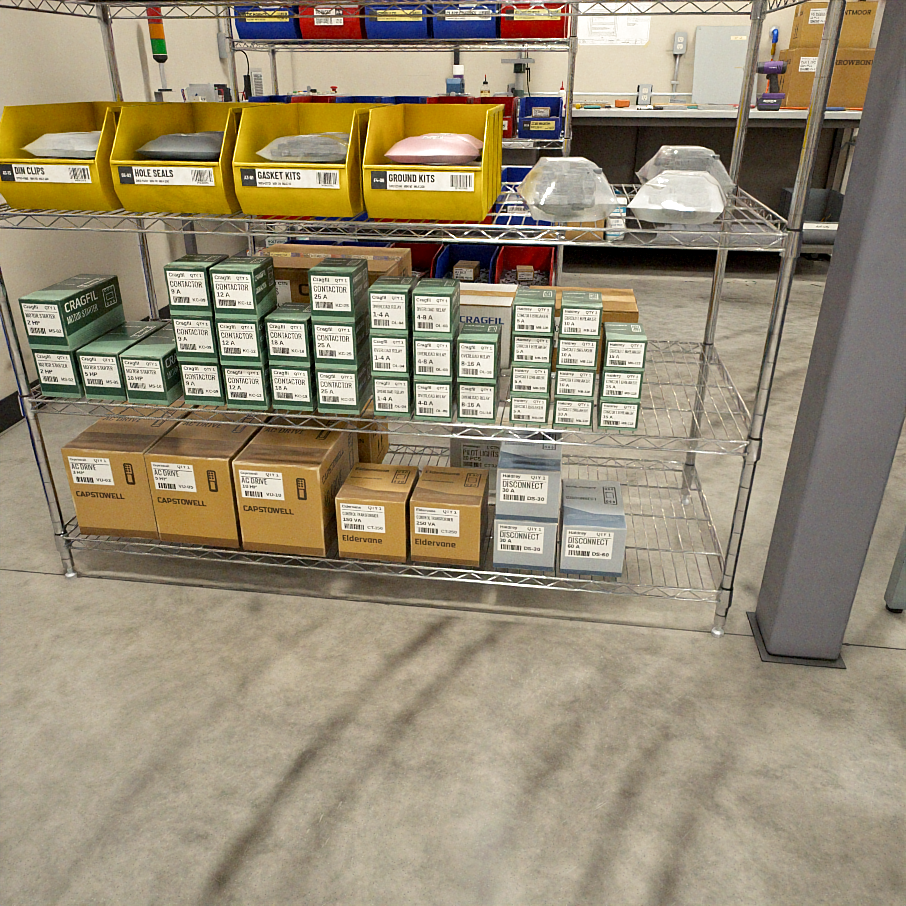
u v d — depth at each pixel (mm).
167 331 1725
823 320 1396
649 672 1571
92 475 1731
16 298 2647
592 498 1719
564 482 1786
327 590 1817
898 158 1182
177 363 1640
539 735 1421
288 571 1886
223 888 1153
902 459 2441
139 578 1859
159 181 1421
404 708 1480
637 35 4745
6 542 2000
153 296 2139
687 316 3874
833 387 1348
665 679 1553
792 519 1498
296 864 1188
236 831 1240
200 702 1493
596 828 1246
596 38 4783
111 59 1882
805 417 1460
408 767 1355
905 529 1686
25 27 2607
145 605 1765
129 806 1282
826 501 1440
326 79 5099
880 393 1340
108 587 1826
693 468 2129
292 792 1307
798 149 4812
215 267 1484
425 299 1446
